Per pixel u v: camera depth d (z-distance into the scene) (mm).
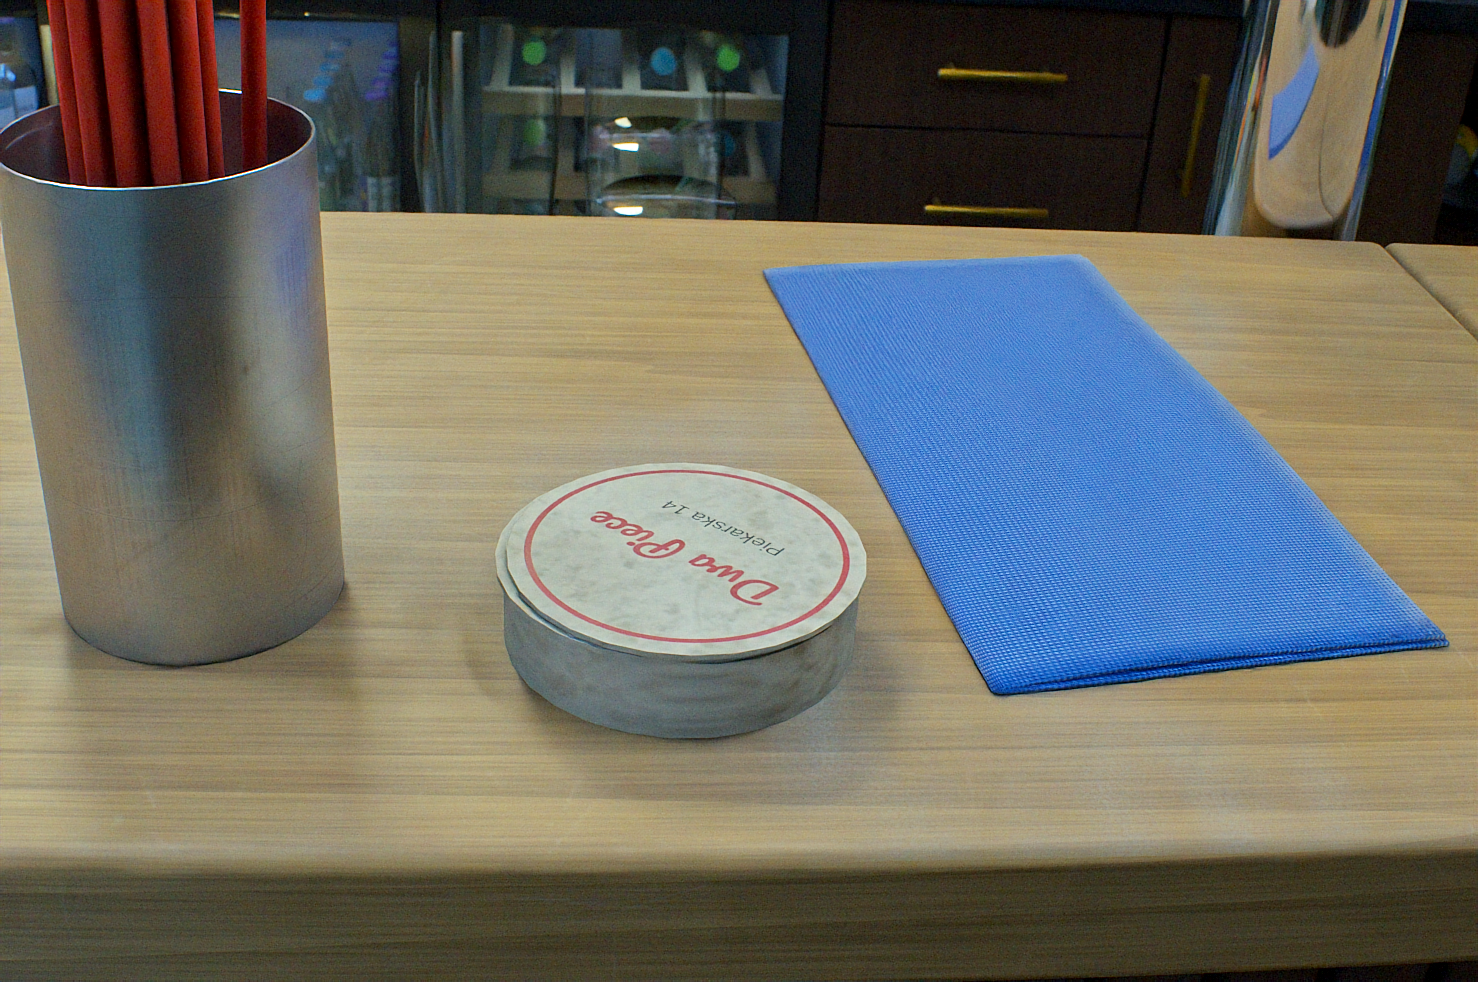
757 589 435
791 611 427
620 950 397
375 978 396
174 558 419
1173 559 503
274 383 412
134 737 409
